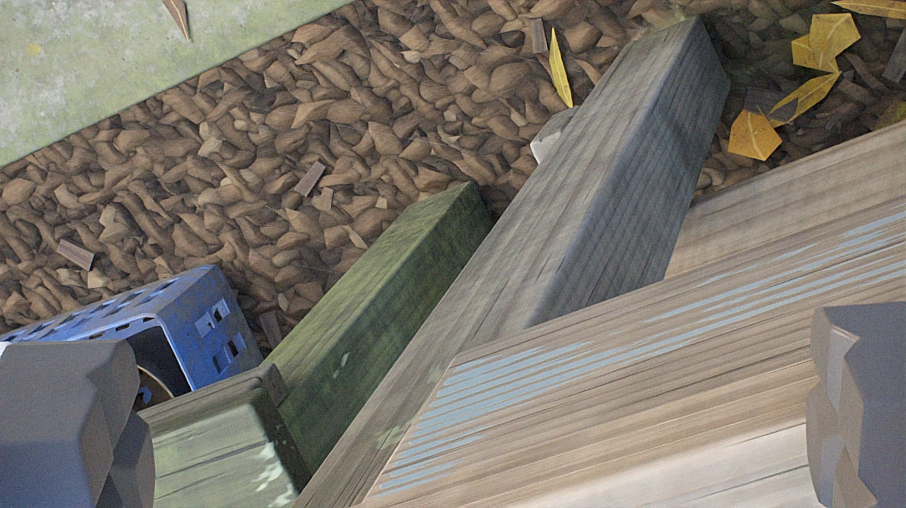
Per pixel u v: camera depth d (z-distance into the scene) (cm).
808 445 12.6
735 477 23.6
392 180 114.7
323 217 117.4
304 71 113.6
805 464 23.2
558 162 75.2
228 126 116.8
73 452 10.8
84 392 11.3
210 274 119.9
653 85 84.2
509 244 62.6
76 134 120.7
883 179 78.2
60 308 126.9
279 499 67.3
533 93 109.4
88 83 118.4
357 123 113.9
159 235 121.9
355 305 89.6
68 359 11.8
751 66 104.6
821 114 104.4
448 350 51.4
